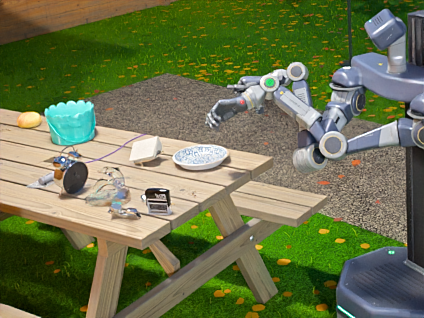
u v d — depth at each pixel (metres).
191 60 7.396
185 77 6.929
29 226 4.572
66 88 6.925
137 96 6.557
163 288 3.029
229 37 8.038
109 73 7.233
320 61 7.022
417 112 2.810
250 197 3.584
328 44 7.496
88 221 2.782
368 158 5.032
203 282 3.209
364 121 5.617
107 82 6.986
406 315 3.049
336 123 3.074
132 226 2.719
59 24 8.906
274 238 4.199
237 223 3.402
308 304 3.621
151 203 2.781
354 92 3.122
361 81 3.101
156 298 2.999
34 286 3.969
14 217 4.695
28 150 3.449
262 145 5.372
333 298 3.649
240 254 3.381
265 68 6.972
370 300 3.137
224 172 3.065
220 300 3.710
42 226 4.557
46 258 4.215
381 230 4.181
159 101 6.393
